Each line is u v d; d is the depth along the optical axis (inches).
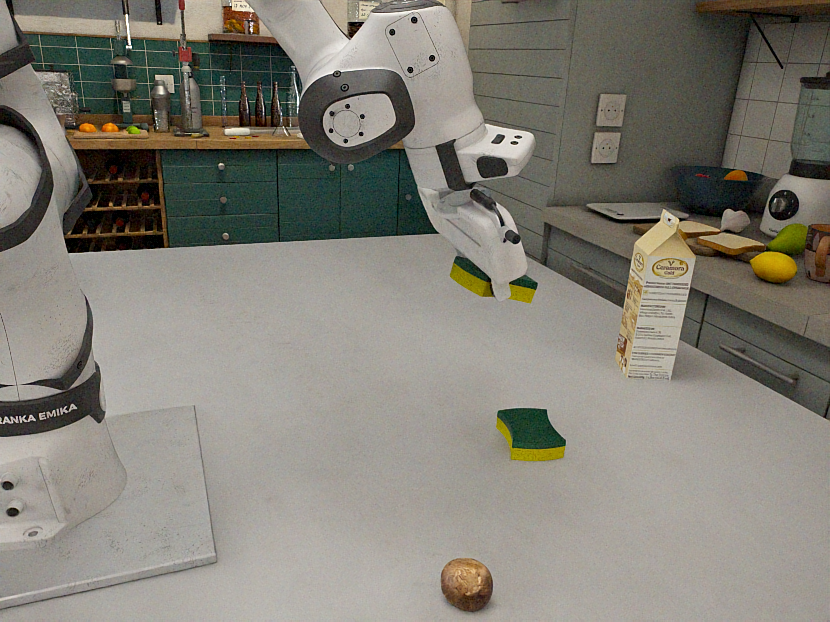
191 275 57.24
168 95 124.00
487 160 25.61
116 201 125.41
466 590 23.14
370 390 38.87
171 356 41.99
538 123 72.03
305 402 37.19
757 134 73.10
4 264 20.76
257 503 28.66
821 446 35.17
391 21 23.55
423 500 29.37
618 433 35.51
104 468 27.30
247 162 117.18
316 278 57.97
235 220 120.03
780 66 69.35
